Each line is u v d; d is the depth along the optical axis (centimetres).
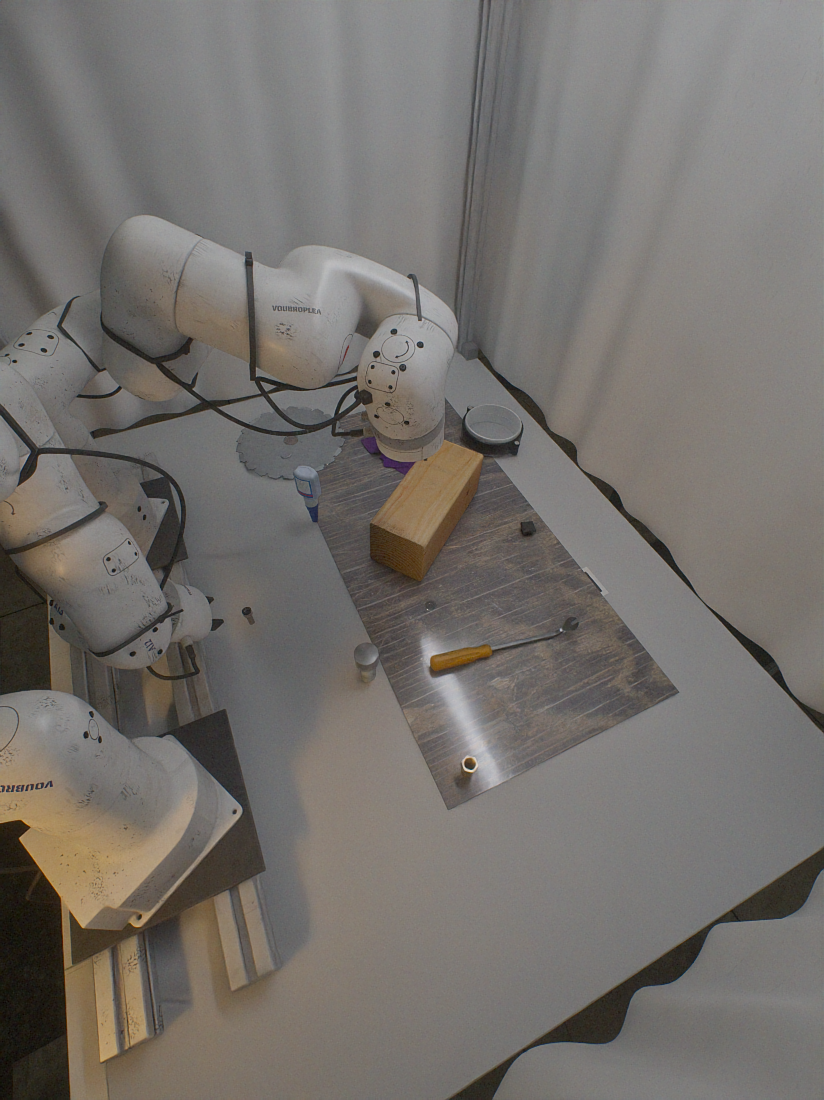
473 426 99.9
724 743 64.3
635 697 67.4
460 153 89.4
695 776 61.9
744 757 63.3
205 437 97.3
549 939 52.4
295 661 70.3
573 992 50.0
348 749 63.4
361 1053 47.3
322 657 70.7
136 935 49.1
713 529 71.9
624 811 59.6
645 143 63.0
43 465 41.8
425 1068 46.7
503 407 97.4
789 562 63.0
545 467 93.3
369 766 62.2
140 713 65.8
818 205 49.1
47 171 69.5
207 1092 45.7
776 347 57.1
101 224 75.2
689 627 74.0
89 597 44.1
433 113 82.0
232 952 48.4
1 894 130.2
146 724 65.0
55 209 72.7
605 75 66.2
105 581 44.4
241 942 49.4
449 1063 46.9
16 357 55.9
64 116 65.7
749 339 59.3
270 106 74.1
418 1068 46.7
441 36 75.3
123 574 45.5
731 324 60.2
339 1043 47.7
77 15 60.7
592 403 88.0
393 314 46.7
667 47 56.8
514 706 66.6
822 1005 31.1
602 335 81.0
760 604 68.9
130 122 68.9
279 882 55.1
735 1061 32.5
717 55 52.9
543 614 74.8
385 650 71.1
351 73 74.8
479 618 74.3
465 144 88.8
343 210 87.7
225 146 74.9
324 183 82.6
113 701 63.7
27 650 169.8
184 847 48.3
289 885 55.0
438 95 80.4
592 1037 115.1
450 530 81.9
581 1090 34.2
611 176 69.3
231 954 48.3
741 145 53.6
